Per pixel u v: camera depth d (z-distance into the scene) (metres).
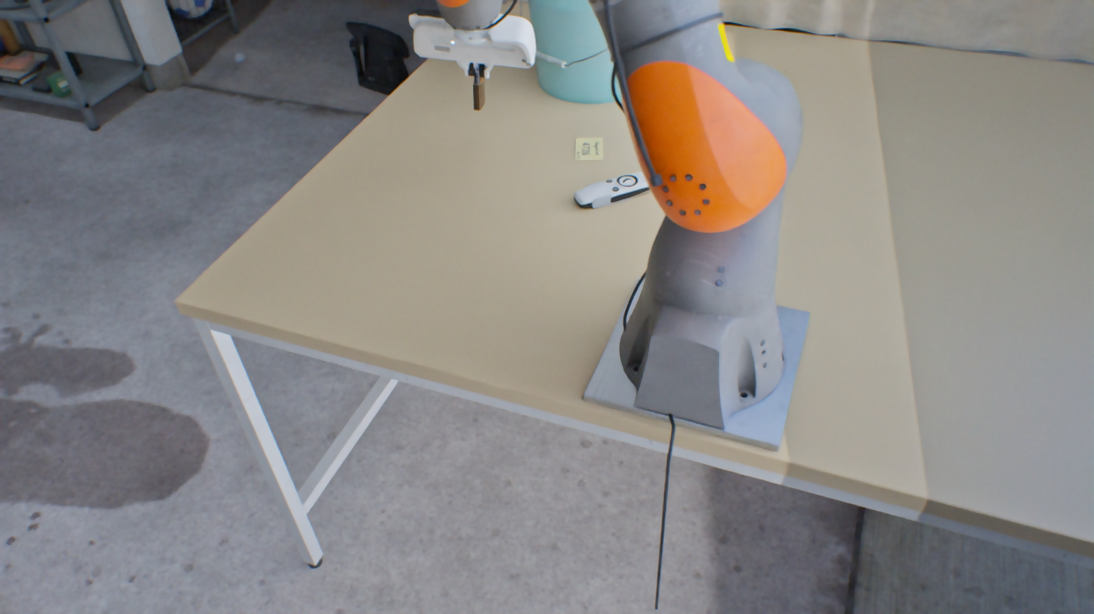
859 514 2.001
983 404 1.143
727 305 1.050
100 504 2.126
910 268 1.360
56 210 3.129
